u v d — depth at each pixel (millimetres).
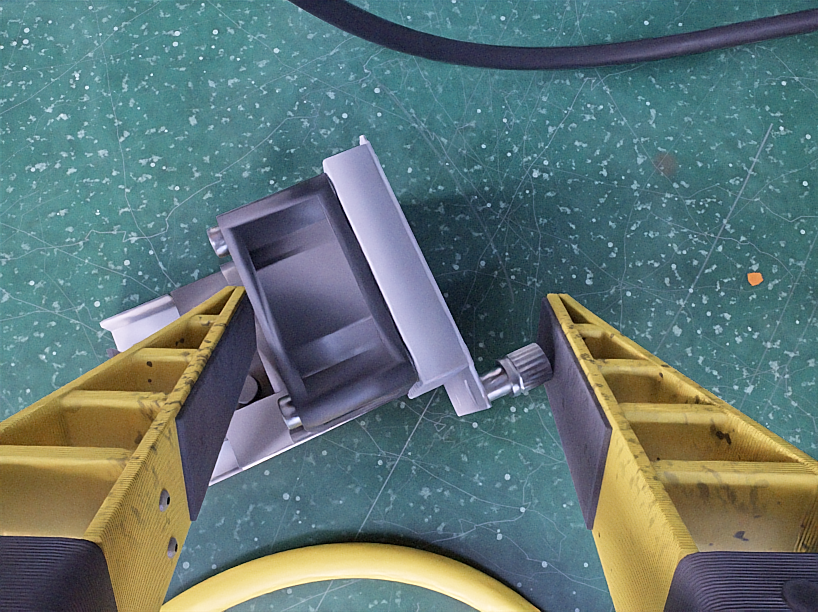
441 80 168
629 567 83
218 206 158
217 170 160
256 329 142
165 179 159
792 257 162
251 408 139
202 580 141
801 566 67
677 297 159
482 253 159
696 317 158
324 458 147
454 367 111
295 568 136
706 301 159
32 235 154
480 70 169
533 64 160
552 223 161
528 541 146
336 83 166
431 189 161
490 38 171
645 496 78
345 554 137
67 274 153
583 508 100
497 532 146
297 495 145
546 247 160
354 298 113
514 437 150
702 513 84
